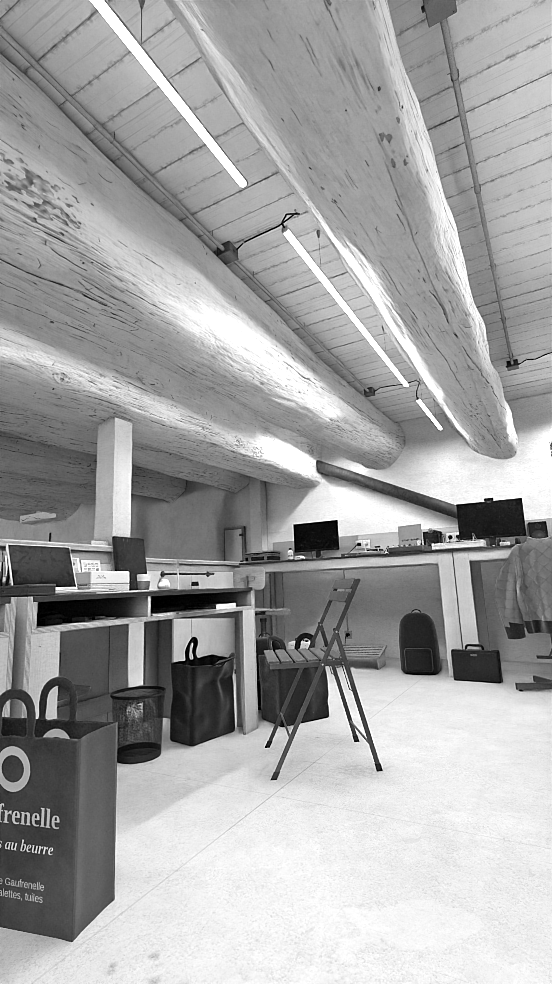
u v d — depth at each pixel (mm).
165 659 3041
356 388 4329
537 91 1737
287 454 4935
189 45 1545
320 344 3428
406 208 1523
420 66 1638
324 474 5650
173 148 1906
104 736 1273
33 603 1625
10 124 1459
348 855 1397
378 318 3191
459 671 3720
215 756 2263
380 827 1549
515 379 4267
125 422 3108
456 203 2237
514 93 1742
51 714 1632
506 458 4722
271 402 3187
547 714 2728
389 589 5094
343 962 1004
